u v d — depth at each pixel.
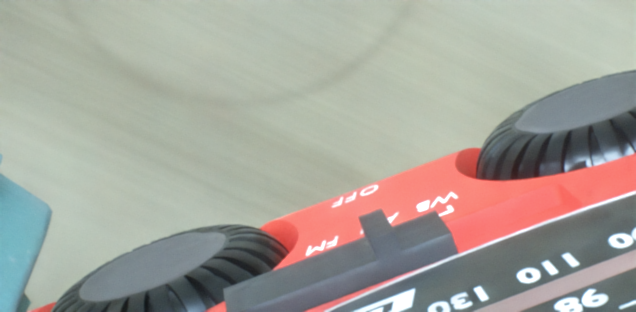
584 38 0.178
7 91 0.177
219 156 0.181
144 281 0.088
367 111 0.180
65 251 0.184
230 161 0.181
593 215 0.075
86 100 0.178
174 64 0.177
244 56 0.177
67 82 0.177
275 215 0.184
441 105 0.180
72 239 0.183
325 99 0.179
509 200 0.083
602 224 0.074
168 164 0.181
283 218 0.095
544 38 0.178
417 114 0.180
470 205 0.084
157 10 0.175
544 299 0.067
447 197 0.087
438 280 0.074
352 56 0.178
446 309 0.070
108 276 0.092
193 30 0.176
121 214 0.183
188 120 0.179
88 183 0.181
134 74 0.177
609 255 0.069
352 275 0.077
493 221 0.083
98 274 0.093
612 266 0.068
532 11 0.177
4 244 0.062
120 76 0.177
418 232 0.079
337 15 0.176
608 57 0.179
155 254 0.093
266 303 0.077
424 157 0.182
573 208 0.081
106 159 0.180
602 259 0.069
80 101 0.178
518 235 0.076
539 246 0.074
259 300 0.078
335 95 0.179
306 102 0.179
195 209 0.183
